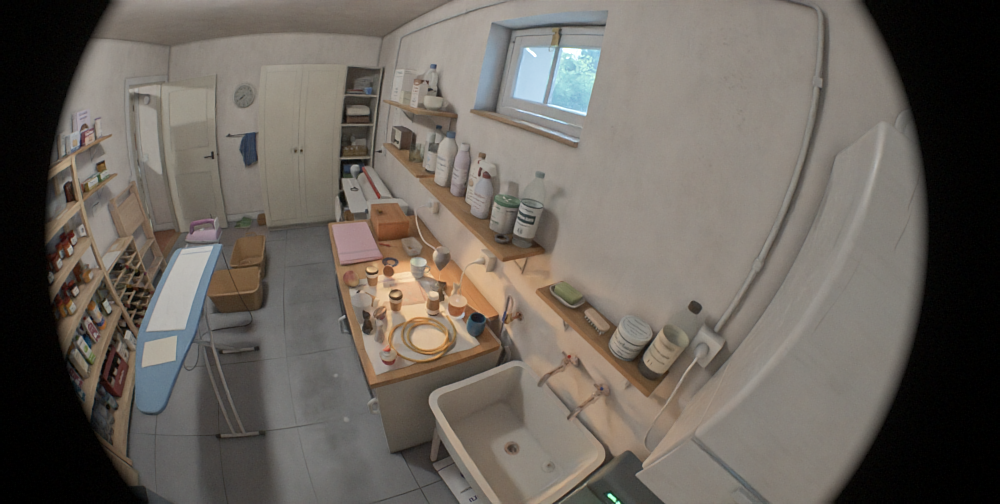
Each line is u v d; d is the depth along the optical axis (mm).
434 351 1064
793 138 339
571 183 927
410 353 1041
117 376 524
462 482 1149
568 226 959
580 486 670
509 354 1218
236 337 1578
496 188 1283
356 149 3175
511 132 1154
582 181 888
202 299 847
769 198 415
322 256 2826
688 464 293
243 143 2571
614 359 682
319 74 2444
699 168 561
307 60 2606
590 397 812
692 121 554
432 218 1918
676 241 638
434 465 1255
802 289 237
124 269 916
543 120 1165
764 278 433
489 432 1077
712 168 532
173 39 1174
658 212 677
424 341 1115
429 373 1021
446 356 1070
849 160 169
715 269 546
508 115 1354
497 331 1391
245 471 788
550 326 1071
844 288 135
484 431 1078
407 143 2021
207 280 951
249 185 2886
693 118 549
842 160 203
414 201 2190
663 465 335
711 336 524
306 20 1856
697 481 267
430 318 1228
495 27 1188
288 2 1261
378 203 2020
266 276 2290
